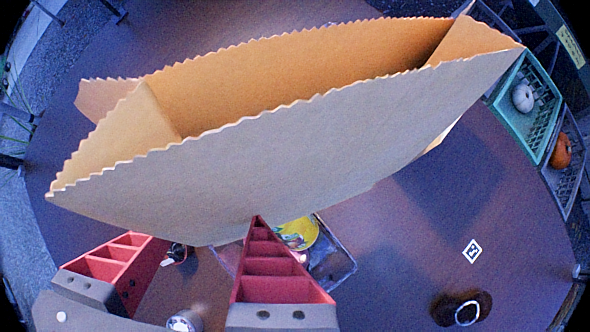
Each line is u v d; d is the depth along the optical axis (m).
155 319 0.582
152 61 0.673
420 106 0.105
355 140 0.111
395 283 0.539
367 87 0.072
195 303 0.578
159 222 0.112
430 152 0.566
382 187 0.569
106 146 0.067
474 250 0.526
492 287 0.506
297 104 0.066
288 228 0.449
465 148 0.557
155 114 0.078
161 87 0.100
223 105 0.138
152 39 0.685
